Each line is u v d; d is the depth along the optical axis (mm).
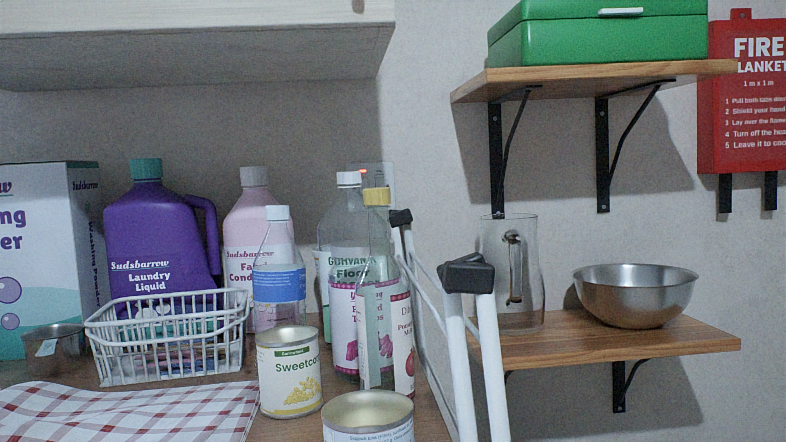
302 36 675
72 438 566
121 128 1001
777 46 1045
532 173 1077
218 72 888
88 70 816
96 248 933
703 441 1161
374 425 583
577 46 802
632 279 1072
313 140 1034
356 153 1043
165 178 1016
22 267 855
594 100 1075
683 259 1121
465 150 1061
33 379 778
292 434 577
